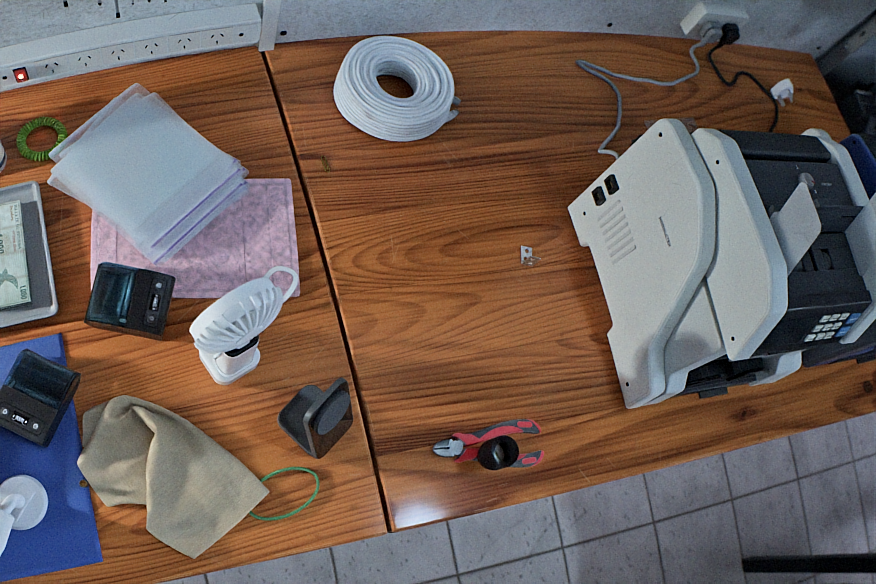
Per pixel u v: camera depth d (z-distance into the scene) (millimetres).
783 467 1688
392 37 894
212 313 686
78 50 841
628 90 955
